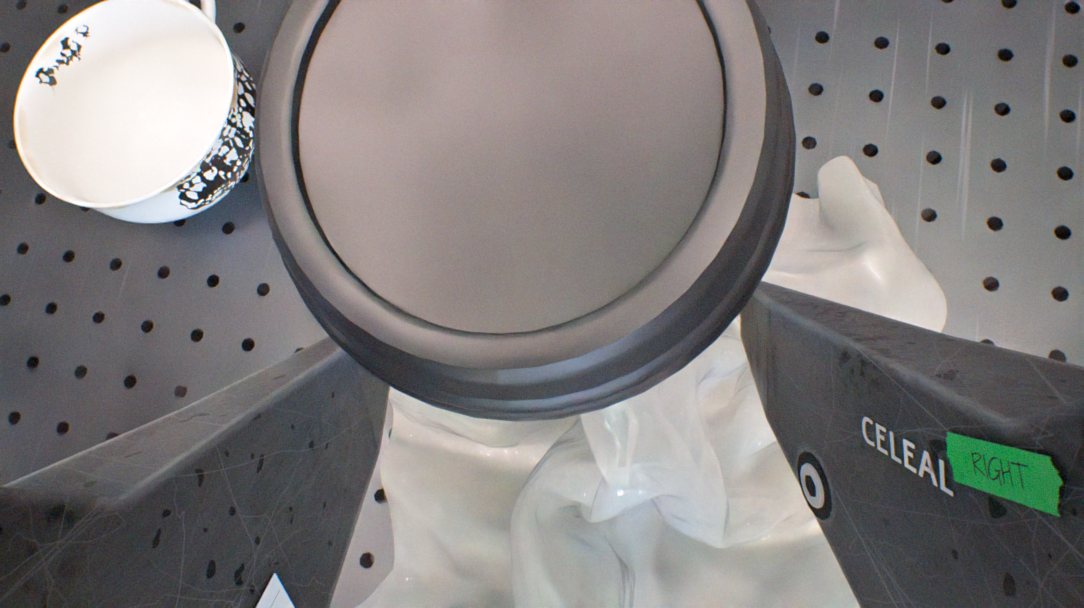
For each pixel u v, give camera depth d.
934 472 0.061
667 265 0.071
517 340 0.072
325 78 0.080
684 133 0.073
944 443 0.059
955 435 0.057
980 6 0.305
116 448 0.067
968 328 0.276
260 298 0.315
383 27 0.079
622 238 0.074
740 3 0.071
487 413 0.083
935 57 0.302
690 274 0.070
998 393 0.057
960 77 0.299
